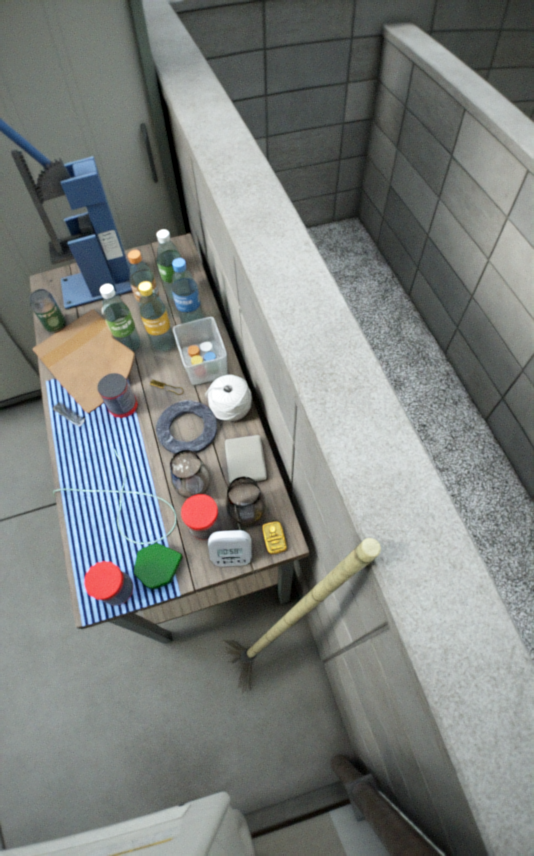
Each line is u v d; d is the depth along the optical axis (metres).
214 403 1.153
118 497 1.128
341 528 0.780
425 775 0.706
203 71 1.206
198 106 1.118
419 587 0.607
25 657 1.731
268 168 0.992
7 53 1.056
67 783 1.543
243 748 1.594
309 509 1.024
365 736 1.208
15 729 1.619
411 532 0.639
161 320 1.209
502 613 0.589
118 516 1.105
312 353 0.772
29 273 1.658
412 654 0.574
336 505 0.766
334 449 0.695
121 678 1.699
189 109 1.113
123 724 1.630
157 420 1.205
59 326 1.339
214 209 0.993
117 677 1.701
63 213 1.509
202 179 1.027
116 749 1.594
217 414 1.185
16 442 2.136
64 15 1.027
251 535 1.084
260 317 0.859
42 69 1.123
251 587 1.607
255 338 1.047
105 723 1.632
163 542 1.079
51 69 1.132
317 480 0.852
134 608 1.016
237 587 1.607
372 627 0.773
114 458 1.174
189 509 1.012
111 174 1.451
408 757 0.785
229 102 1.123
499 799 0.497
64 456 1.179
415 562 0.621
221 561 1.040
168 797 1.526
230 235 0.907
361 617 0.836
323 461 0.715
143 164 1.457
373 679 0.888
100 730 1.621
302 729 1.618
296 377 0.752
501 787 0.502
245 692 1.675
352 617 0.915
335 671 1.405
